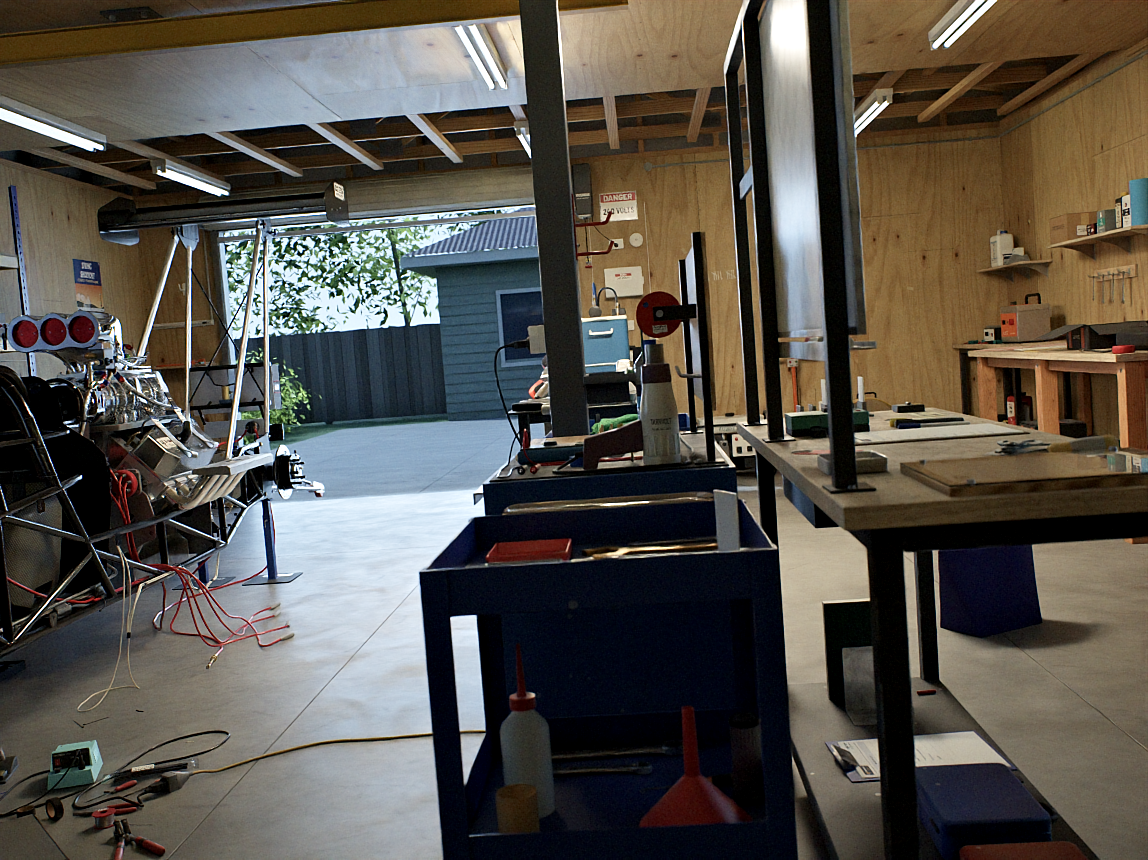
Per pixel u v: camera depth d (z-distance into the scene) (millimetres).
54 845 2771
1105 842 2412
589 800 1660
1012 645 3901
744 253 2750
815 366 9273
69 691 4229
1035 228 8405
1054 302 8130
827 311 1529
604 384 3185
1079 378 7617
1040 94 8347
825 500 1542
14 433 4038
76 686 4292
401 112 6861
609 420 3785
